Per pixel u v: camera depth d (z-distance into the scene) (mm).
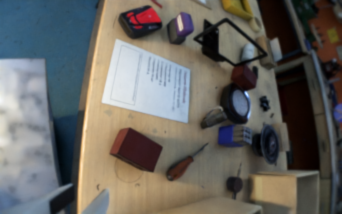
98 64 342
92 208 96
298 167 1926
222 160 472
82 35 1178
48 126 313
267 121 659
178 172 358
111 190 303
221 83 544
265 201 445
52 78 1015
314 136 1829
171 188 369
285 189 411
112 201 299
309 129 1895
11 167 260
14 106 285
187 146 418
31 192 269
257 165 561
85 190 279
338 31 1638
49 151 304
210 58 539
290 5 1734
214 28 413
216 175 448
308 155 1851
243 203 332
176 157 394
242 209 303
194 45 515
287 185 410
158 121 389
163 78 421
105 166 307
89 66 975
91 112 315
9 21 905
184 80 457
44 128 308
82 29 1187
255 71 668
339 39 1634
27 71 309
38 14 1026
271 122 677
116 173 315
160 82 413
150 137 370
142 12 408
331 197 1132
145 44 417
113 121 335
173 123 410
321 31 1847
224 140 459
